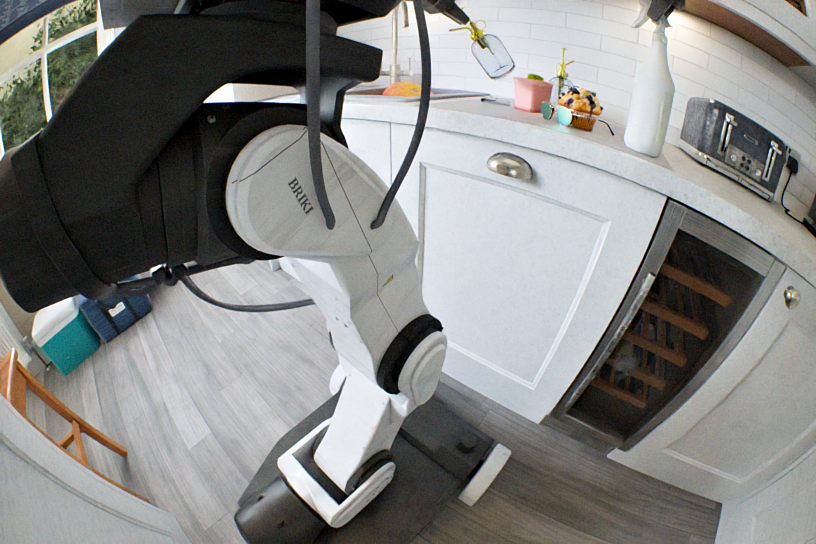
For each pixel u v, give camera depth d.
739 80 0.400
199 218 0.153
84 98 0.065
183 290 1.480
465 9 0.873
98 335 1.114
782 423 0.272
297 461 0.571
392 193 0.222
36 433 0.202
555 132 0.444
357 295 0.283
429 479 0.670
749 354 0.337
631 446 0.651
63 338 0.837
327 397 1.038
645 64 0.336
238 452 0.826
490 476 0.648
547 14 0.722
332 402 0.848
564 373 0.702
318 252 0.209
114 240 0.114
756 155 0.362
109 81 0.072
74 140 0.070
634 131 0.407
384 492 0.641
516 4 0.758
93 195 0.090
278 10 0.127
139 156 0.105
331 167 0.185
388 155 0.712
